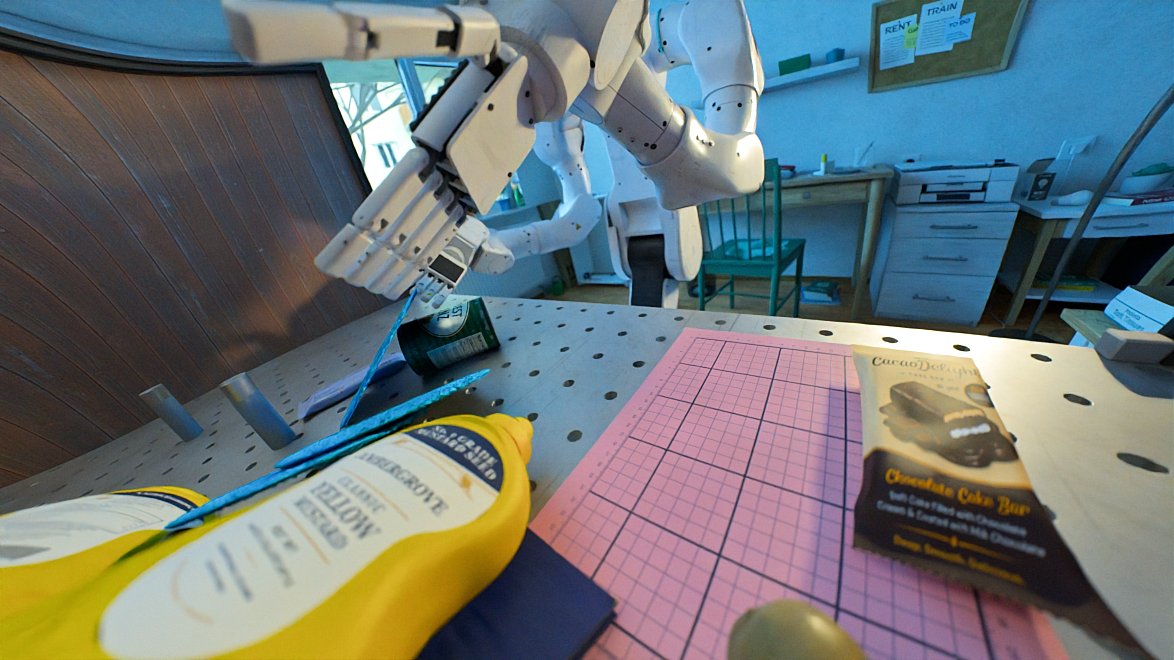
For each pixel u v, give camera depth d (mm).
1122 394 145
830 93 1507
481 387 328
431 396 209
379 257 172
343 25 81
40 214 366
